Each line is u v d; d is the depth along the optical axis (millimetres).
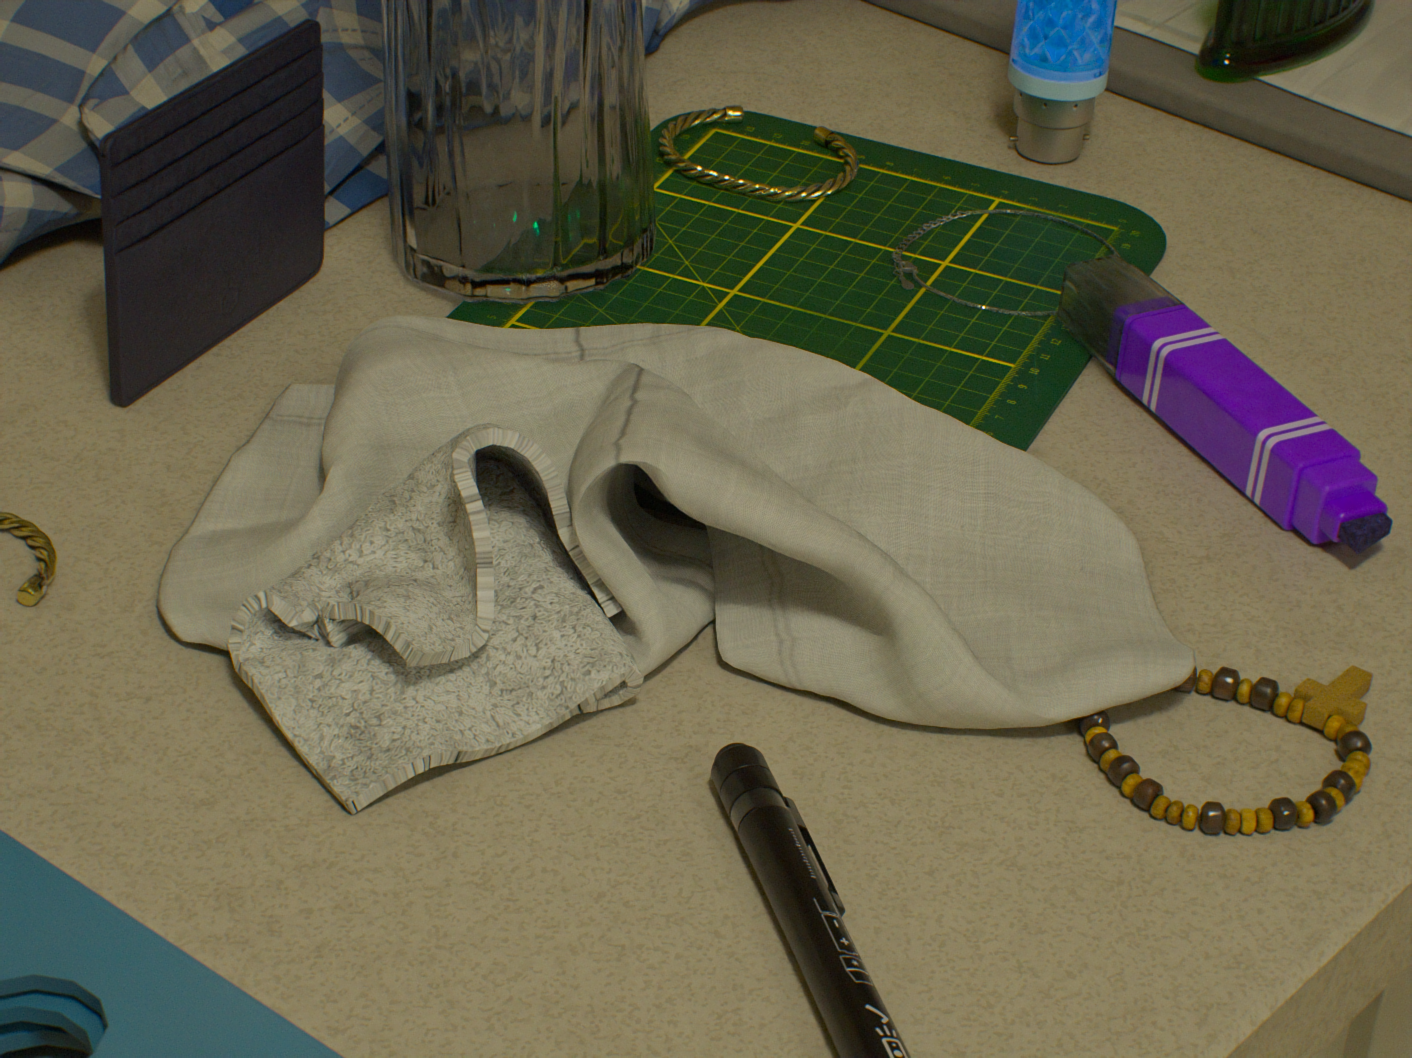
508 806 742
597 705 771
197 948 693
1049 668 782
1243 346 950
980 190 1021
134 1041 631
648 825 739
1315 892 732
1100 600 821
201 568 810
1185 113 1079
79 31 984
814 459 861
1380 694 801
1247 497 877
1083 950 710
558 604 777
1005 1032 686
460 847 728
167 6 1000
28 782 739
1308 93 1073
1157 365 900
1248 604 832
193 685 774
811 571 799
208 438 871
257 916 703
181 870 715
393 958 694
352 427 831
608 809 743
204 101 871
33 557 817
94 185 933
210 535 826
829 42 1119
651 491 850
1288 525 861
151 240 864
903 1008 690
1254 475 868
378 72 1024
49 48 977
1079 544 840
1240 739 781
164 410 882
